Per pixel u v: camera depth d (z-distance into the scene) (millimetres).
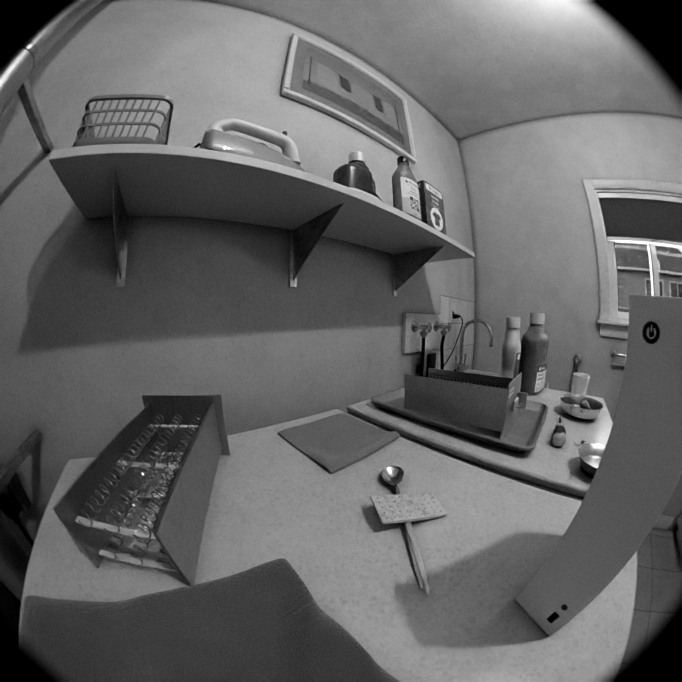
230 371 634
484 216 1408
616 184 562
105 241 388
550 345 1169
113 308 429
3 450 200
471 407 496
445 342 1326
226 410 636
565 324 1075
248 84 489
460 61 602
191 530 190
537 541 169
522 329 1320
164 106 367
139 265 455
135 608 79
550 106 636
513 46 336
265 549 214
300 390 778
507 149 1107
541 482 285
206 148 289
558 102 561
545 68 365
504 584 132
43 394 314
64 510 106
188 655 62
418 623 117
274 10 352
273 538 233
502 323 1434
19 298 250
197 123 447
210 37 323
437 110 1097
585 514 84
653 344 56
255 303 657
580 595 51
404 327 1056
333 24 477
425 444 495
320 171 720
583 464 250
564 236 983
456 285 1368
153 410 363
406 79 858
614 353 787
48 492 289
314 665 71
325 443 471
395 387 1078
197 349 574
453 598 136
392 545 222
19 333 260
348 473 376
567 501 210
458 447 433
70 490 125
